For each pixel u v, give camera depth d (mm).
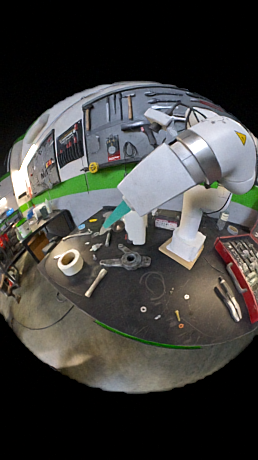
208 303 230
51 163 776
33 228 849
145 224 445
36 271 1249
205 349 386
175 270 360
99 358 431
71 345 481
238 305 176
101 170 768
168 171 65
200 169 77
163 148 54
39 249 1169
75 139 554
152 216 732
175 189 71
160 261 404
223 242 423
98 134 519
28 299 763
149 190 82
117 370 331
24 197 1428
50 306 811
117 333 266
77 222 1361
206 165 66
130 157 616
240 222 579
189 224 326
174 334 180
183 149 71
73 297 281
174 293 287
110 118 403
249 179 55
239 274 240
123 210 141
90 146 607
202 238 363
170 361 391
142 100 243
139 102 263
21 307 580
